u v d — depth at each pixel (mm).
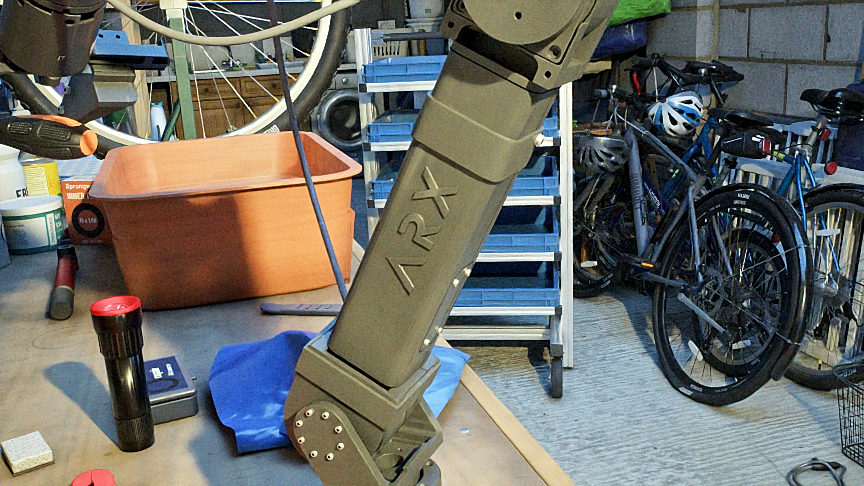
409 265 423
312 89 1554
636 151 3293
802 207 2782
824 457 2275
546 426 2522
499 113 382
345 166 1065
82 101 594
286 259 1006
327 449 457
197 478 615
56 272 1106
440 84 391
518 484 586
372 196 2679
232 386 713
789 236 2395
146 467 635
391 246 424
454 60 384
